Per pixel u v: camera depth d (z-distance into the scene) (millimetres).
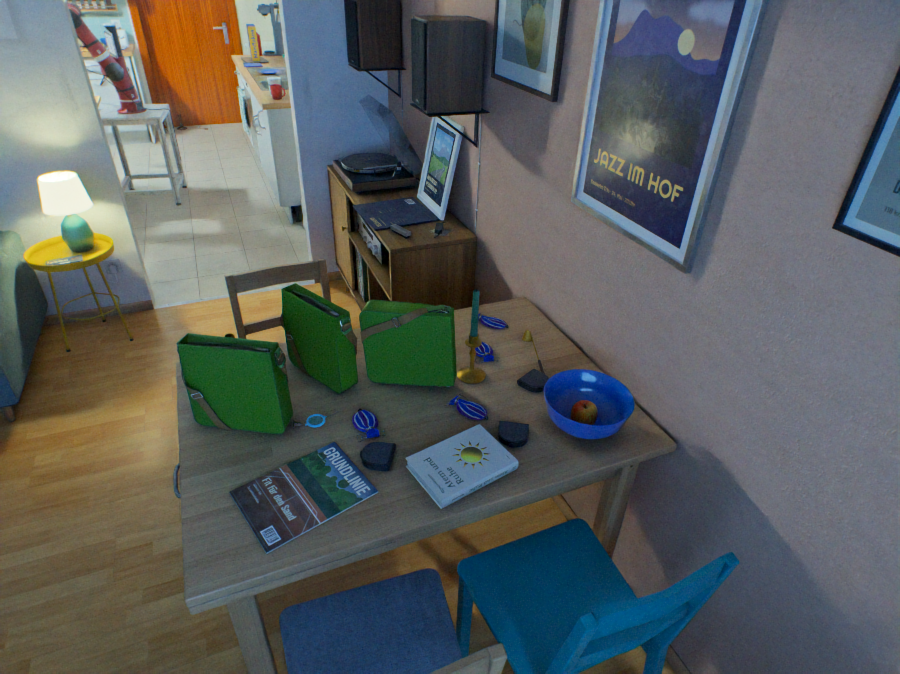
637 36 1423
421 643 1385
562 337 1968
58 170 2921
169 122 4882
